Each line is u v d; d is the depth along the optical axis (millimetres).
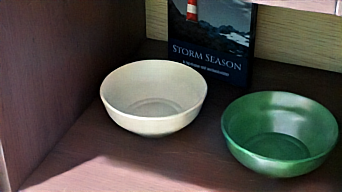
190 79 808
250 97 753
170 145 760
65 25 726
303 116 752
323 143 717
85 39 784
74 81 778
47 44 694
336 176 709
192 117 744
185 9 847
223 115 716
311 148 730
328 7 405
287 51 914
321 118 731
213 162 732
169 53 904
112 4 842
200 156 741
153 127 724
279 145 743
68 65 753
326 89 862
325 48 888
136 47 961
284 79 885
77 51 769
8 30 614
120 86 813
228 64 857
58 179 709
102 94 757
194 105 737
